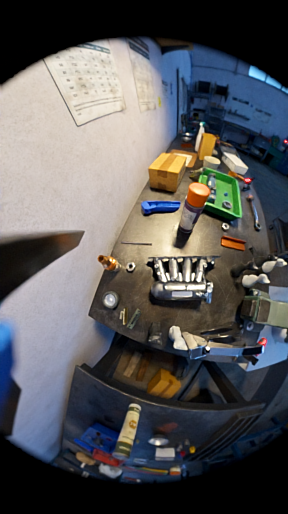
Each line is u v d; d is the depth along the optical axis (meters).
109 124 0.184
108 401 0.242
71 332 0.357
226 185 0.449
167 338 0.313
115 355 0.571
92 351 0.594
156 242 0.417
